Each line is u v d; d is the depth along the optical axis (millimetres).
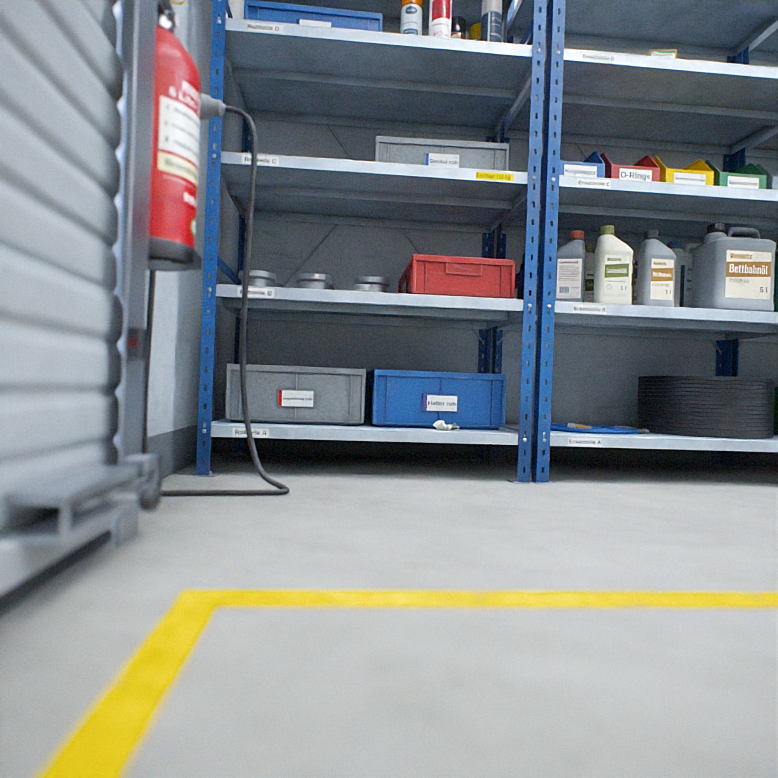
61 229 702
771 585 756
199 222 1664
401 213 1927
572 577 760
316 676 477
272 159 1480
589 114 1899
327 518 1049
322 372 1588
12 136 594
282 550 836
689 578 773
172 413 1465
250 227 1251
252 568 750
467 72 1675
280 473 1561
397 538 926
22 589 587
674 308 1578
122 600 626
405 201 1737
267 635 552
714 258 1643
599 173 1609
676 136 2036
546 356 1541
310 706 432
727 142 2069
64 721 402
